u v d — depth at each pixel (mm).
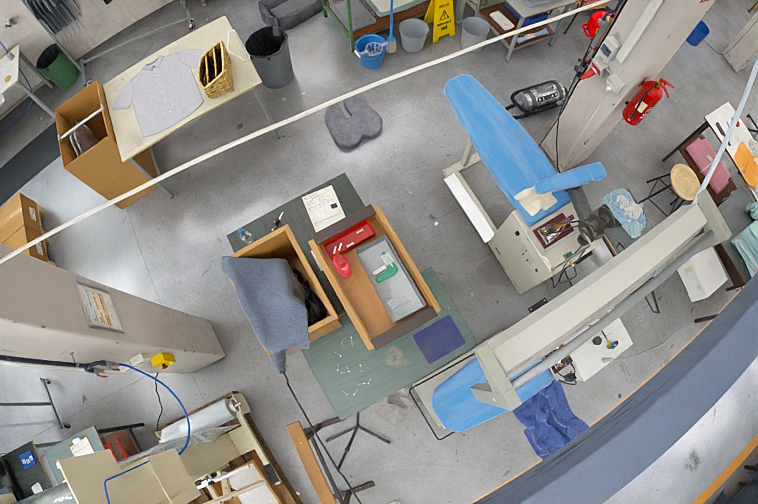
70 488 1000
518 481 428
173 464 1725
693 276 3408
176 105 3071
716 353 401
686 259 1367
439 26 4075
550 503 369
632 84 2453
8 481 2459
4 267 1234
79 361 1832
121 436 3045
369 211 2329
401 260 2312
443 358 2716
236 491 2670
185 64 3172
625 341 2627
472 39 3983
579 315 1327
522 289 3451
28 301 1314
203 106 3064
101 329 1790
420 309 2254
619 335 2638
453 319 2776
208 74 2962
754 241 2578
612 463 377
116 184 3470
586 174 2693
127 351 2098
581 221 2247
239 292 2278
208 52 2995
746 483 2929
